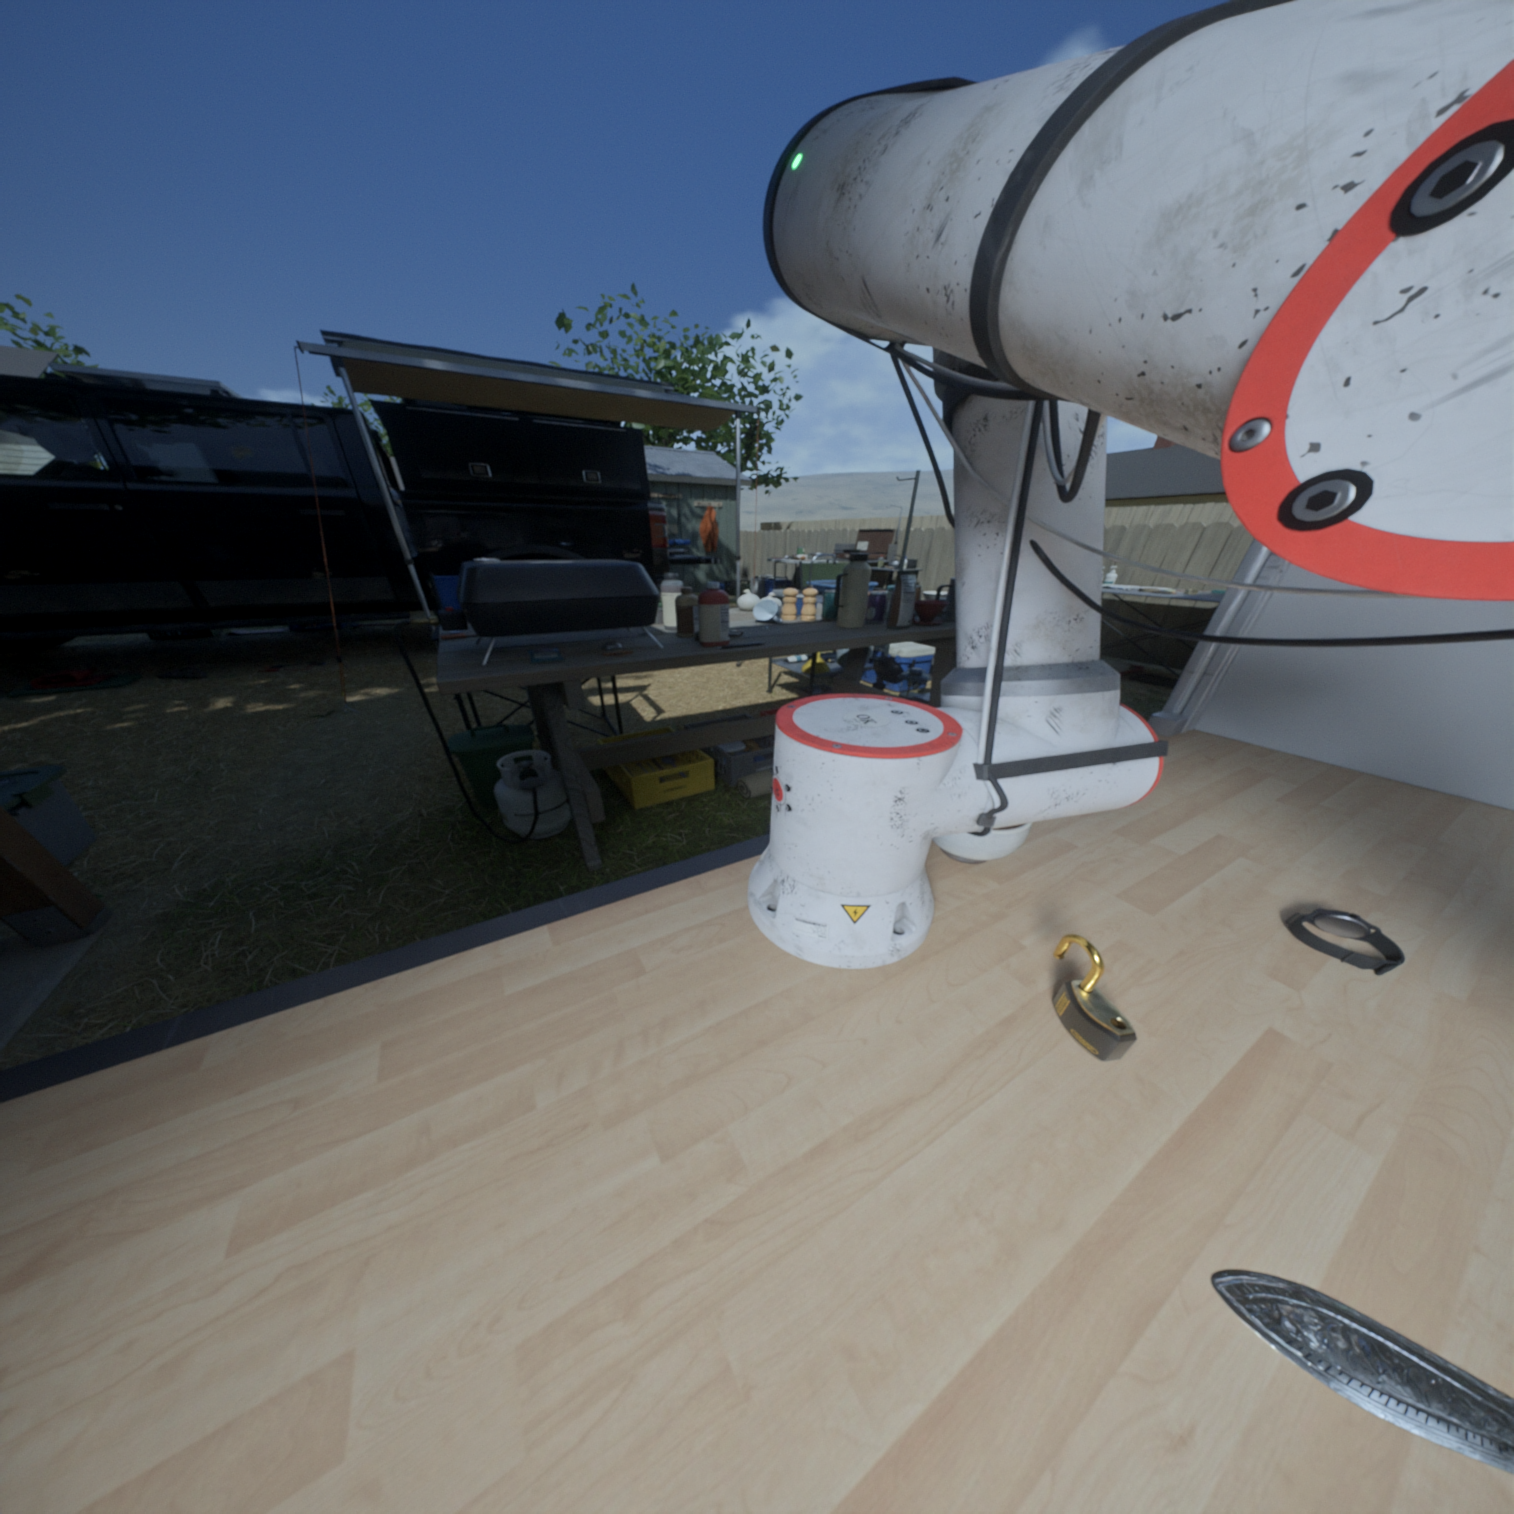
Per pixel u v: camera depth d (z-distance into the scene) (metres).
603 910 0.397
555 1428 0.166
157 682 3.057
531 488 3.493
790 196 0.237
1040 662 0.321
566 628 1.089
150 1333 0.185
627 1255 0.206
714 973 0.340
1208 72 0.091
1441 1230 0.216
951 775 0.297
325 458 3.124
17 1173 0.231
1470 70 0.064
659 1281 0.199
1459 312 0.060
